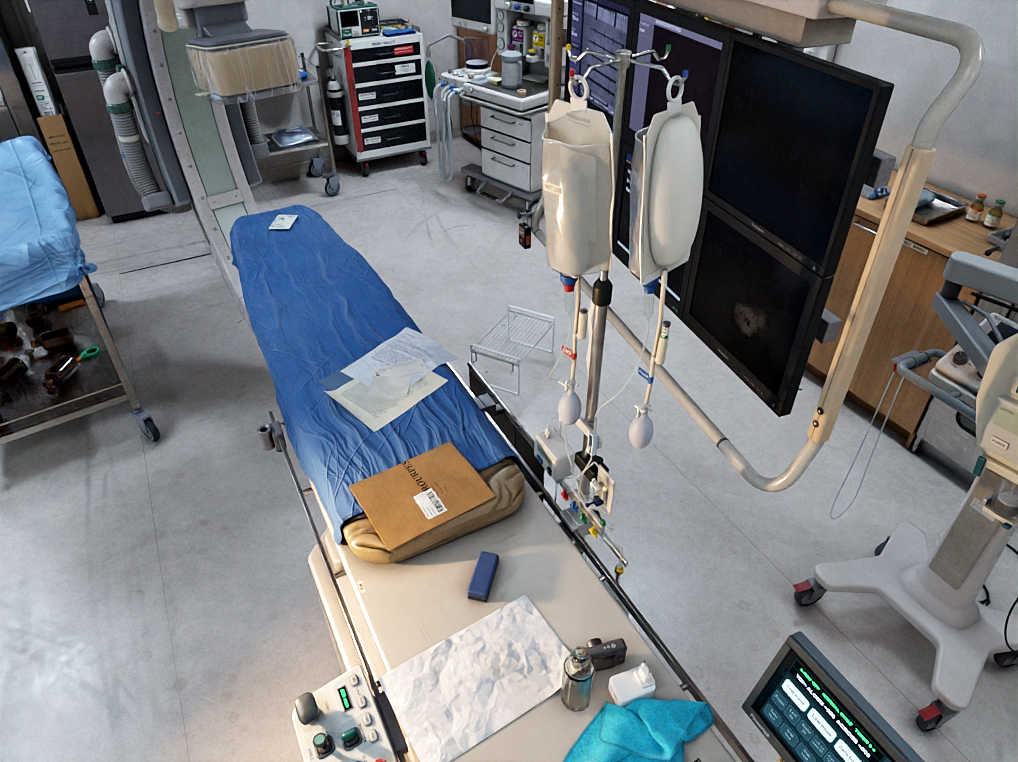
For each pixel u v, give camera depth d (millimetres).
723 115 1570
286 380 1981
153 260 4408
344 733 1258
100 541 2612
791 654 1158
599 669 1349
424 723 1276
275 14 4812
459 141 6124
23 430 2738
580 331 1299
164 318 3859
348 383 1955
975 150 2824
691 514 2696
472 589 1473
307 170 5512
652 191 1049
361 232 4694
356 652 1674
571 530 1655
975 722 2036
